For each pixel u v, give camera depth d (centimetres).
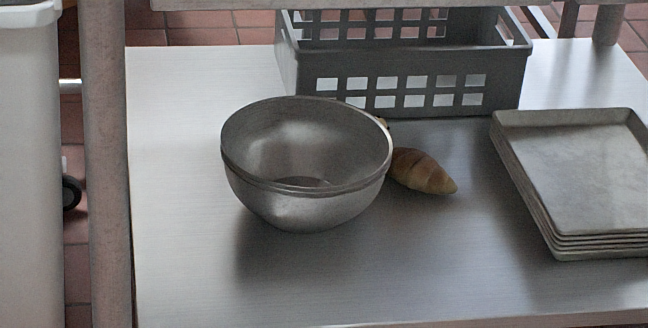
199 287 159.7
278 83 207.0
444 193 180.2
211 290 159.3
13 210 136.5
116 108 131.3
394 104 198.3
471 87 198.8
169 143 188.7
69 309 189.5
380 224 174.3
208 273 162.3
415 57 193.1
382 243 170.5
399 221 175.2
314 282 162.1
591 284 165.8
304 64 191.1
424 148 192.5
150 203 174.9
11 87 127.6
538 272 167.3
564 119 194.3
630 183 181.1
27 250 140.1
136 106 197.4
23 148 132.1
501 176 187.1
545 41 227.1
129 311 148.5
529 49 196.0
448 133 196.9
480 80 211.7
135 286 159.3
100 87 129.3
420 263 167.2
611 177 182.2
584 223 171.6
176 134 191.1
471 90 199.1
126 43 264.3
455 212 178.1
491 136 192.1
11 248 139.5
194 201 176.0
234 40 269.0
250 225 172.0
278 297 159.0
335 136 180.5
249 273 162.8
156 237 168.2
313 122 181.0
